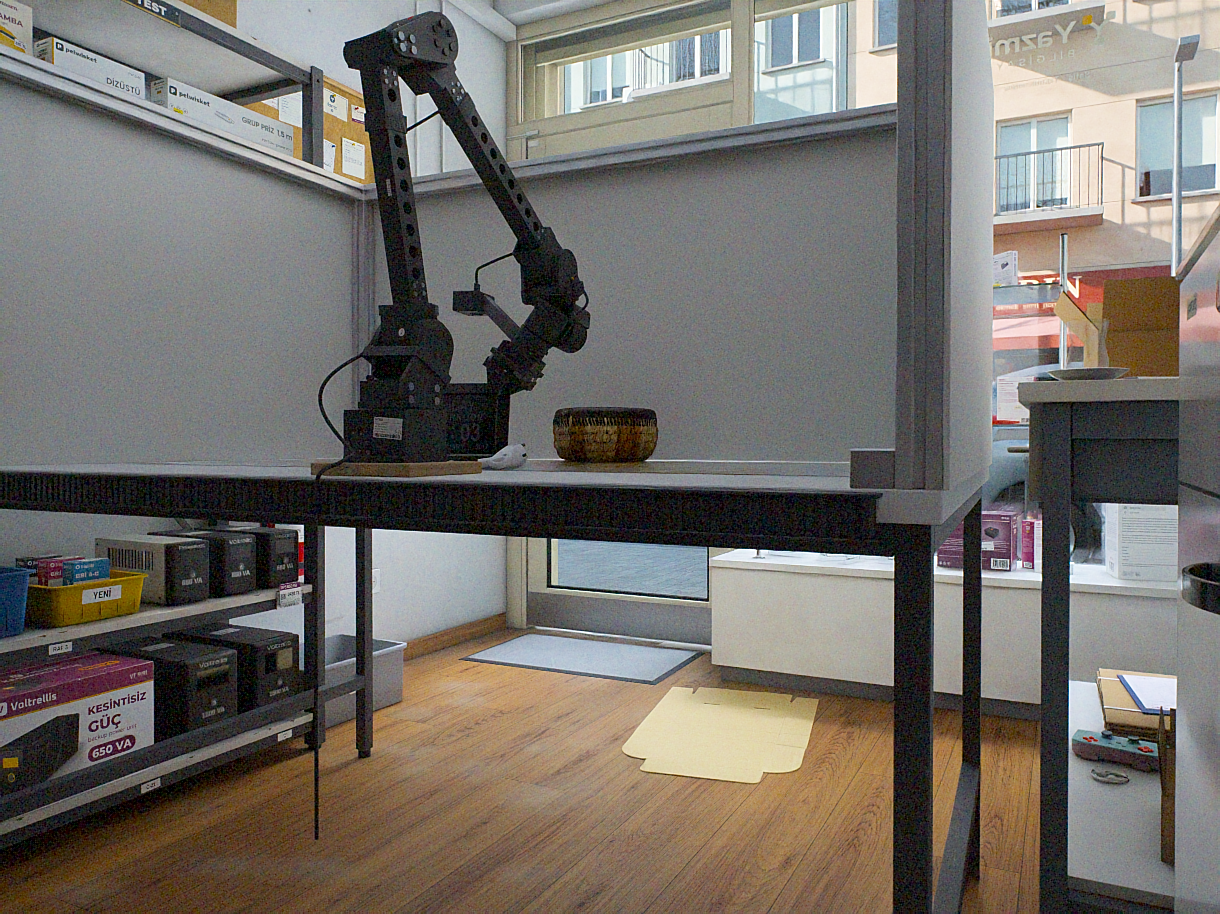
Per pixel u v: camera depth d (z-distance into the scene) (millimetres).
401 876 1668
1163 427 1159
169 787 2095
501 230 2141
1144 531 2554
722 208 1905
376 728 2527
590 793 2062
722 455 1911
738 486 850
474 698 2823
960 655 2658
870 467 799
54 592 1779
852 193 1789
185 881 1648
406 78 1169
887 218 1760
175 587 2014
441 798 2032
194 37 2120
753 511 813
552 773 2186
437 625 3479
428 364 1113
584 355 2050
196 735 1819
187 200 1840
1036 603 2563
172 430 1811
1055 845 1218
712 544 872
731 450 1902
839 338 1803
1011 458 5896
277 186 2061
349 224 2280
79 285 1632
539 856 1749
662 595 3584
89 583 1828
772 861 1729
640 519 861
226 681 2126
